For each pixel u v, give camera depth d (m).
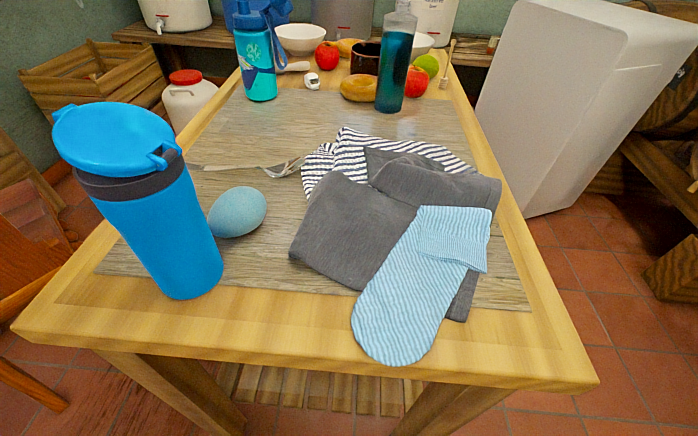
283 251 0.387
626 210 1.688
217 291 0.346
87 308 0.326
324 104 0.677
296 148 0.551
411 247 0.386
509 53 1.355
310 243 0.361
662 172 1.357
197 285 0.324
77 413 0.927
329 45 0.796
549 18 1.161
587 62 1.071
